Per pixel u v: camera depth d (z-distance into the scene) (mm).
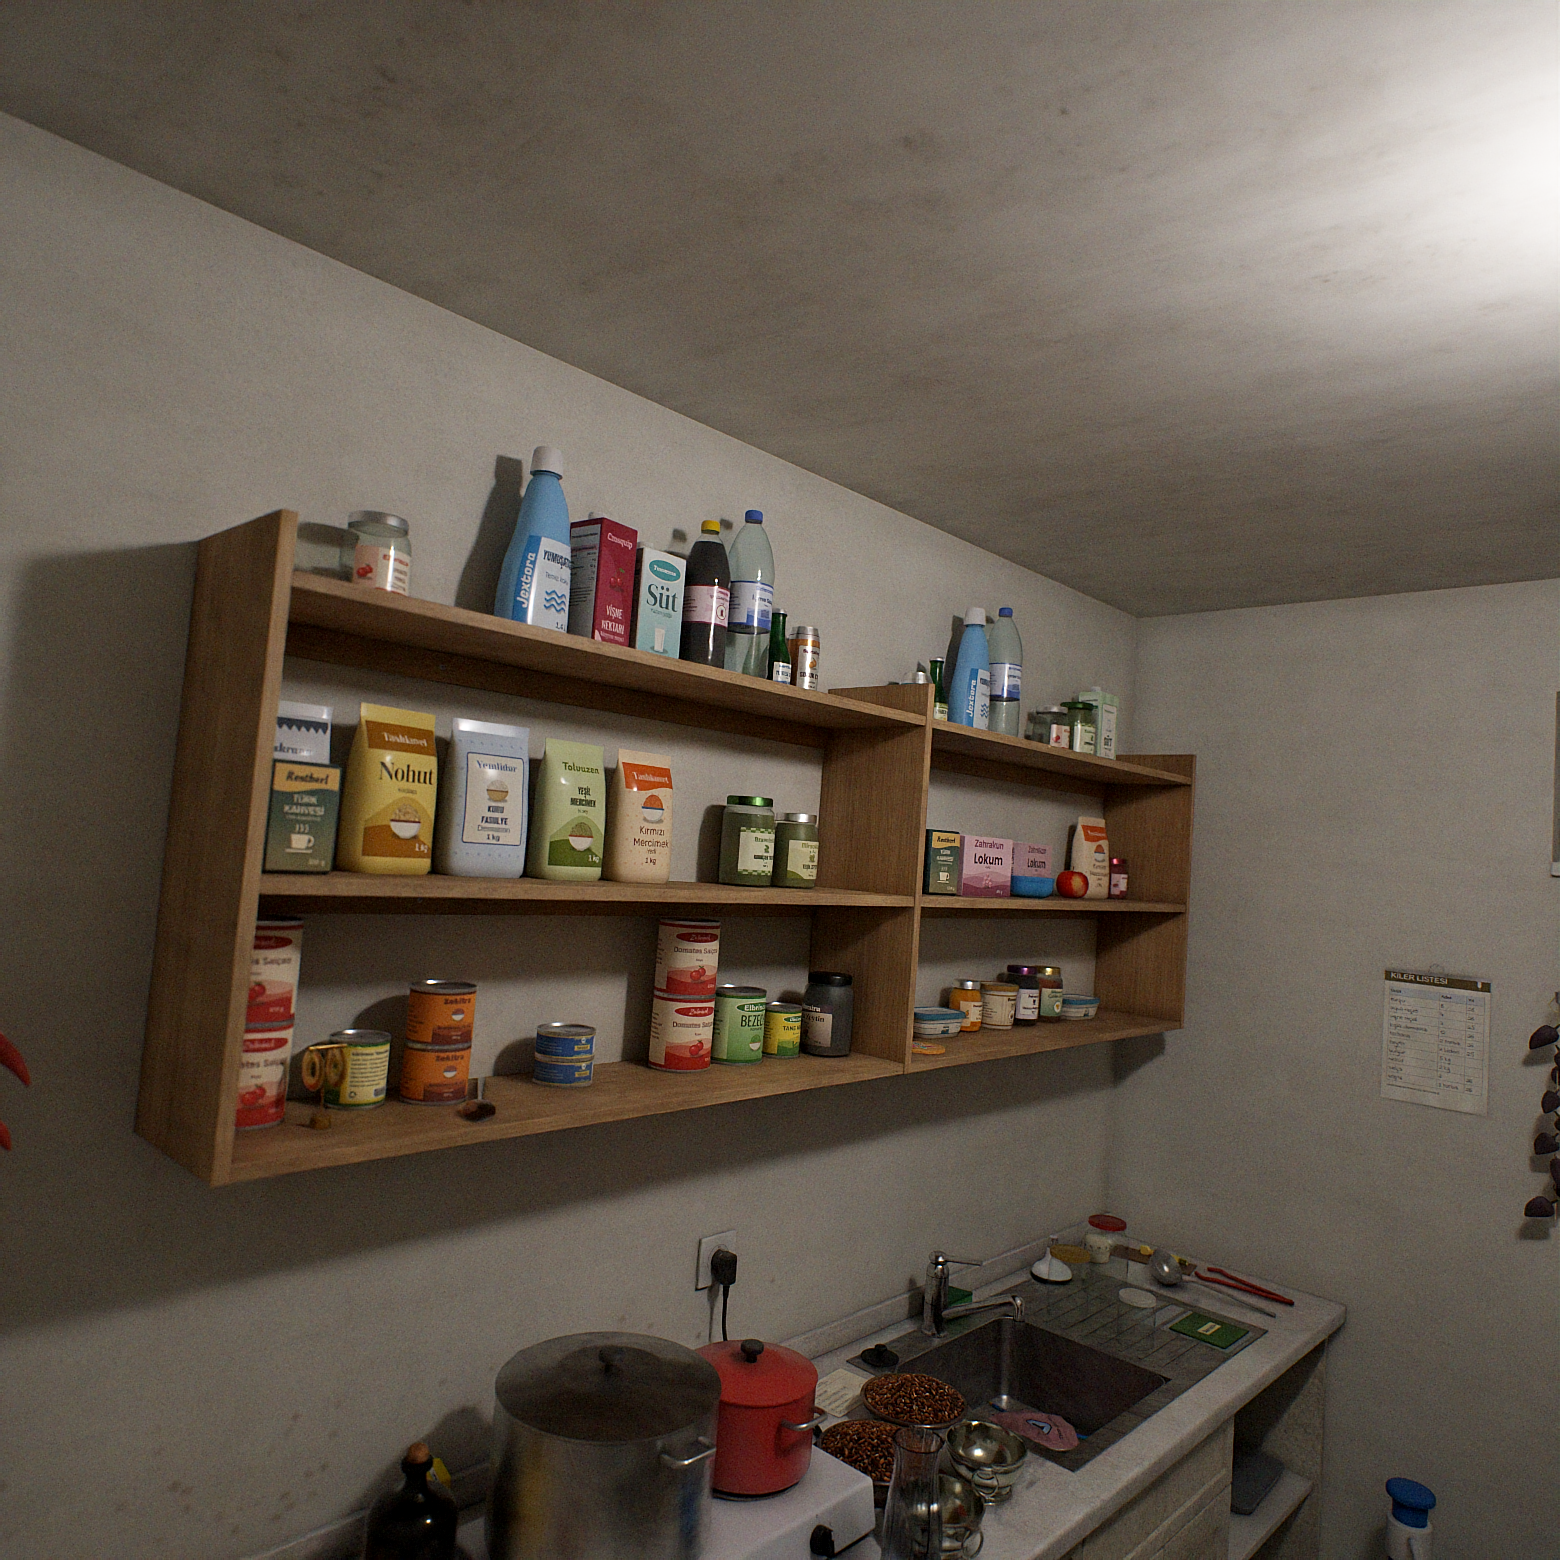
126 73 1085
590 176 1199
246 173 1241
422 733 1435
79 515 1214
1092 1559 1719
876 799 2016
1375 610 2662
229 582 1217
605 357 1650
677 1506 1293
